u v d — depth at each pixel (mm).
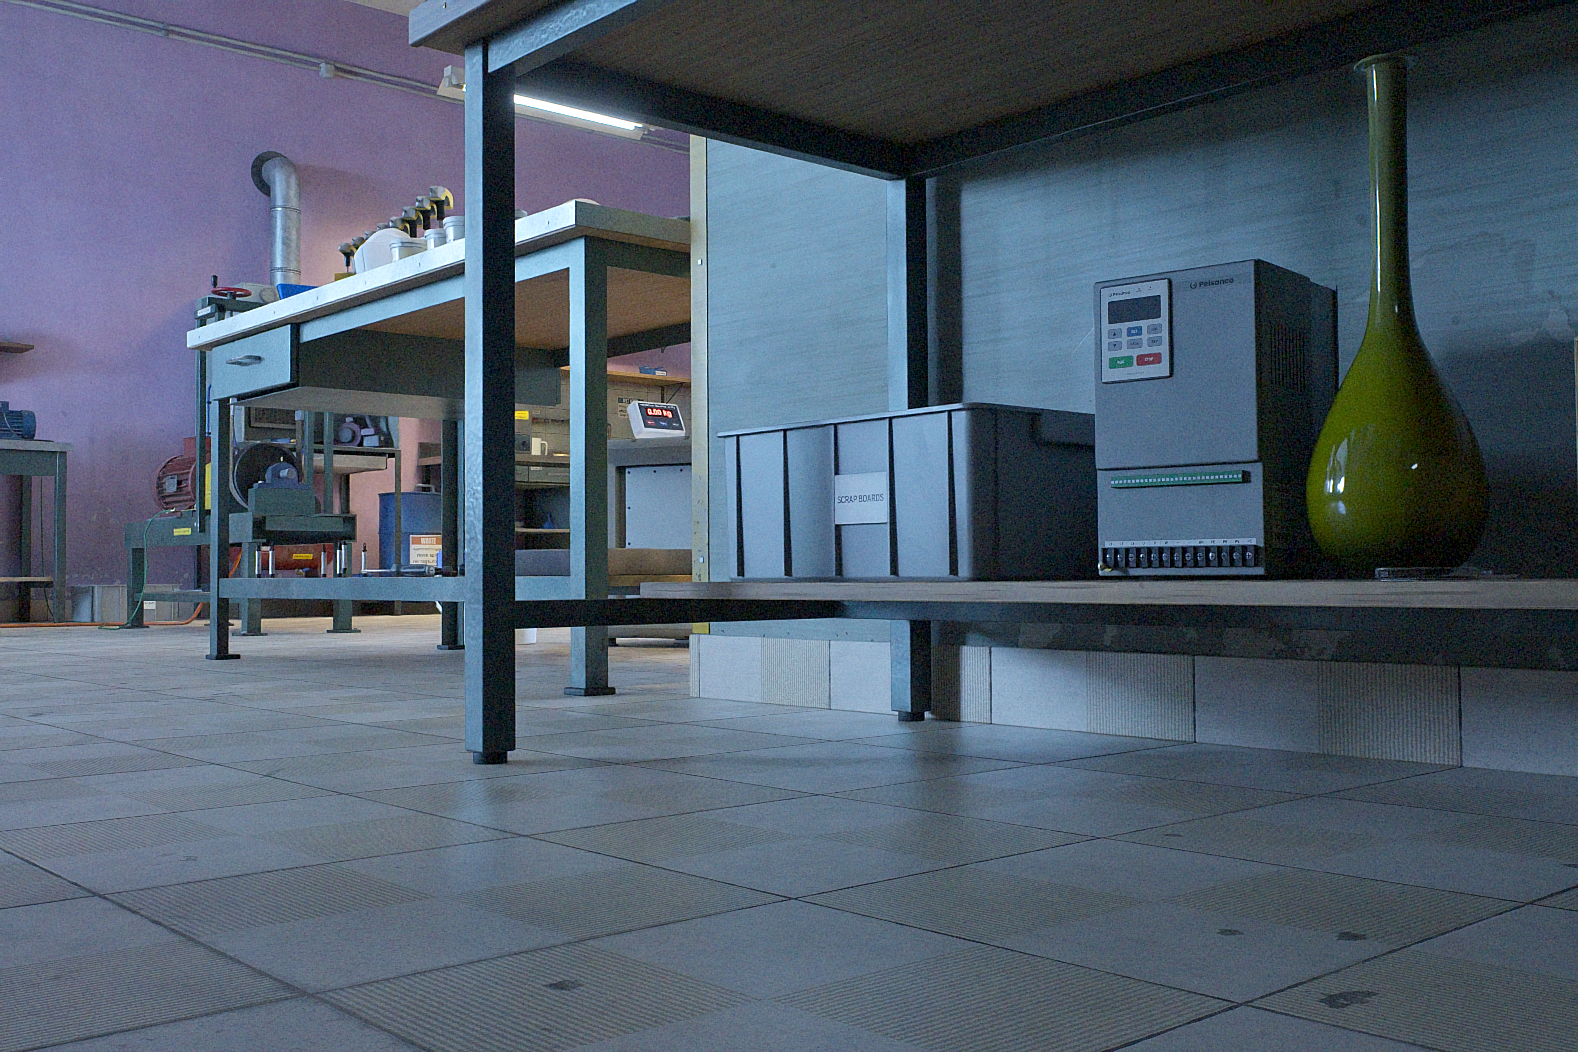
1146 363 1359
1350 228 1607
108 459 7383
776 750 1684
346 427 7678
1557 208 1449
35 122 7211
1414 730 1539
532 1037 643
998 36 1607
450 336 3535
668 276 2844
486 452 1581
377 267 2947
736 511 1698
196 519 5429
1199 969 745
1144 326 1361
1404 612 1349
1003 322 1963
